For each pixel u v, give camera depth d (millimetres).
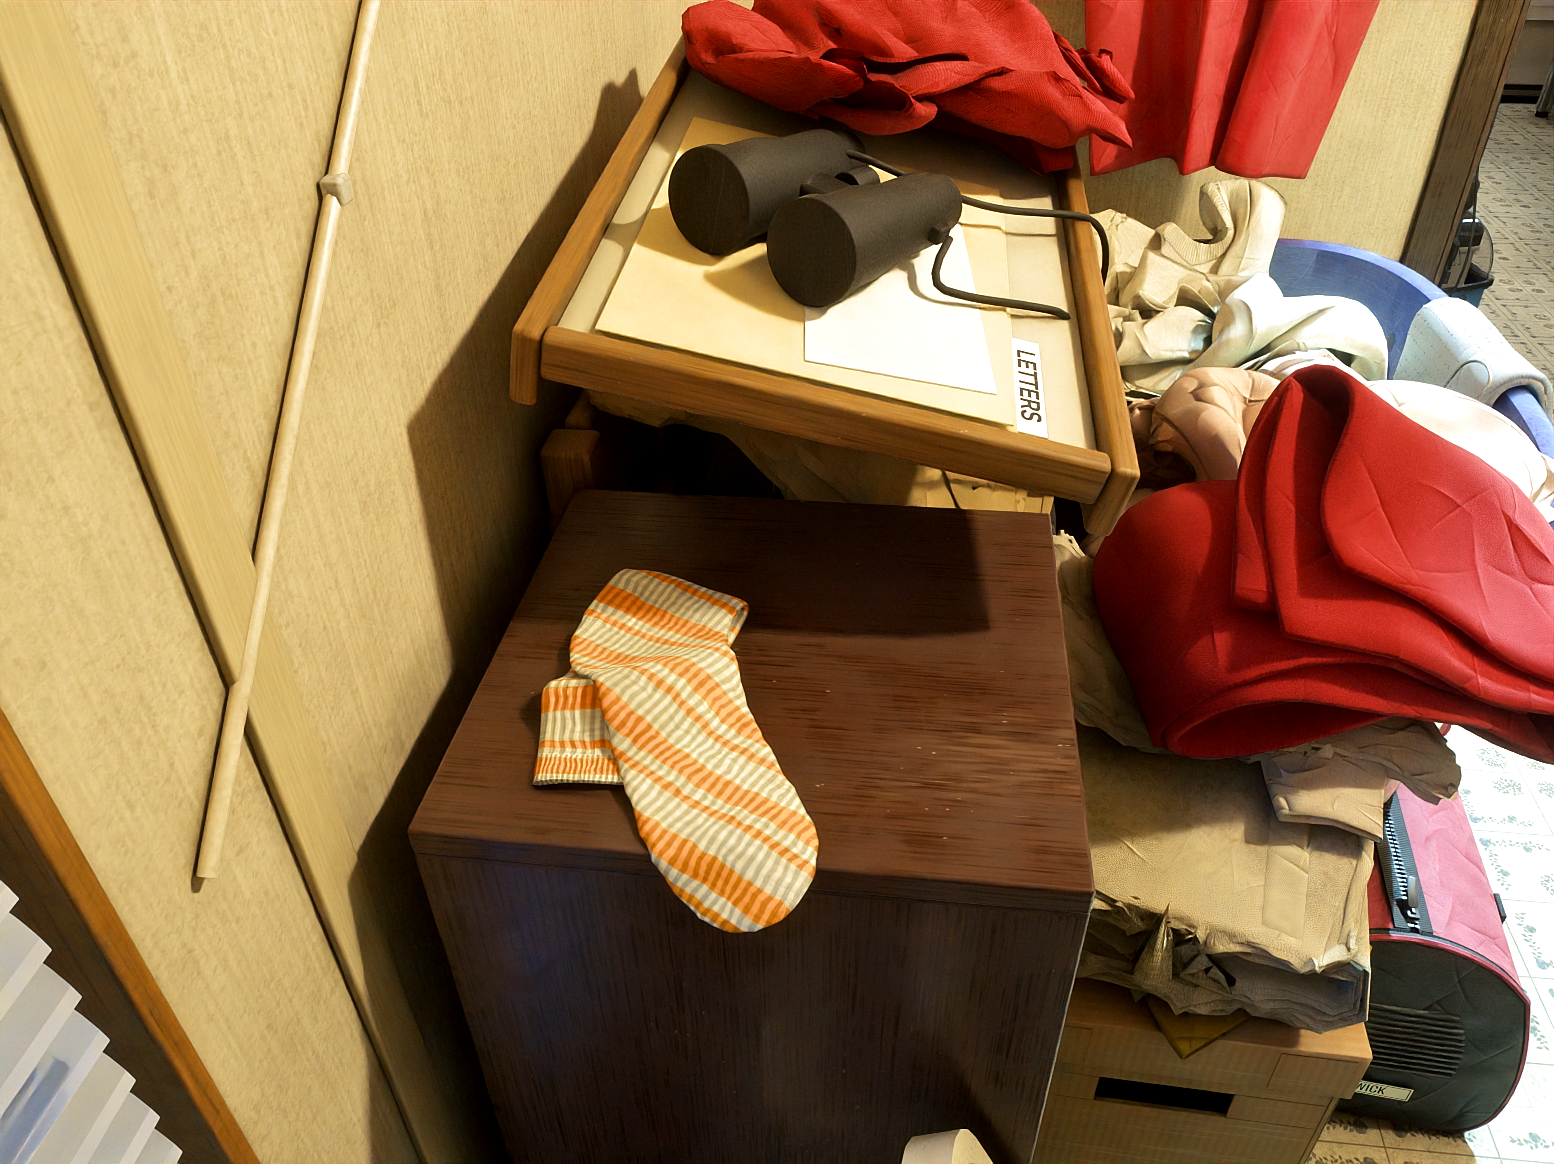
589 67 868
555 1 781
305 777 499
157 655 403
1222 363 1274
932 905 510
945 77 750
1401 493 711
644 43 1028
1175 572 729
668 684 569
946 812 529
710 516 734
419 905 645
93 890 368
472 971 588
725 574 683
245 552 443
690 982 568
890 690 597
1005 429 600
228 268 431
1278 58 1473
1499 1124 1190
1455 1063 1111
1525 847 1485
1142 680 734
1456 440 918
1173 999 727
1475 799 1554
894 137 861
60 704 357
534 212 766
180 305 404
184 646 418
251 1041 478
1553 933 1378
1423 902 1090
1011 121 772
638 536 717
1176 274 1402
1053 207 823
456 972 590
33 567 342
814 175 684
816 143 696
